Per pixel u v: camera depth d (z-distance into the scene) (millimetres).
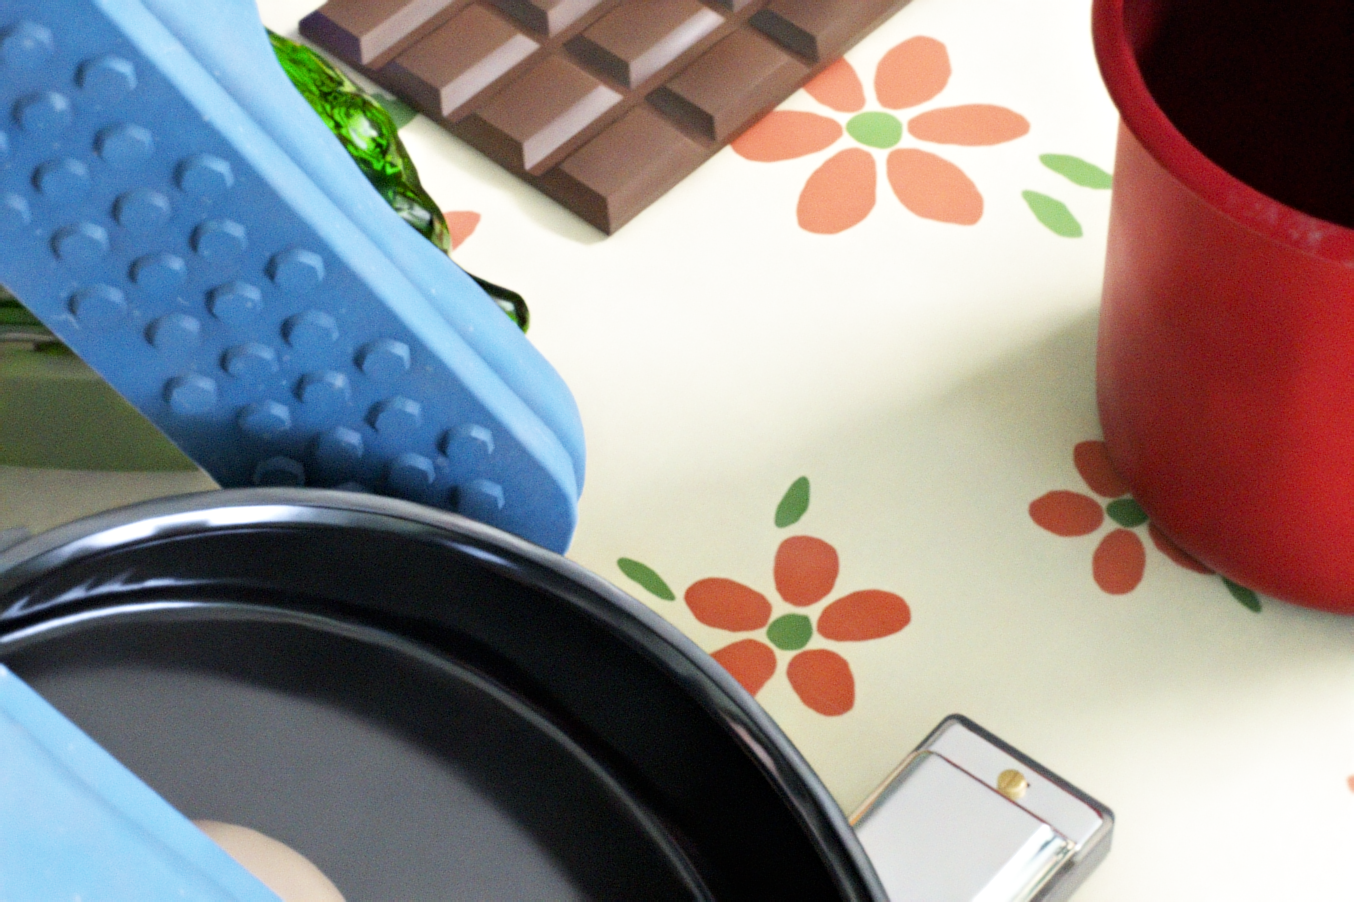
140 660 214
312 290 204
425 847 218
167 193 198
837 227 564
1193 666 507
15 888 146
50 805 150
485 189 571
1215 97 529
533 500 217
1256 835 488
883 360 546
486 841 219
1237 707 502
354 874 215
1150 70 507
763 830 215
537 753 223
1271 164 546
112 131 195
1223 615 512
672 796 221
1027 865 464
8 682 153
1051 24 594
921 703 503
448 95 578
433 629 220
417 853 217
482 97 580
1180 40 512
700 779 217
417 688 221
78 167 196
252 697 216
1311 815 490
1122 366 508
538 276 558
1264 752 497
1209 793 492
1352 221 556
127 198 198
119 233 200
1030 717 501
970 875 462
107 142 195
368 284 204
